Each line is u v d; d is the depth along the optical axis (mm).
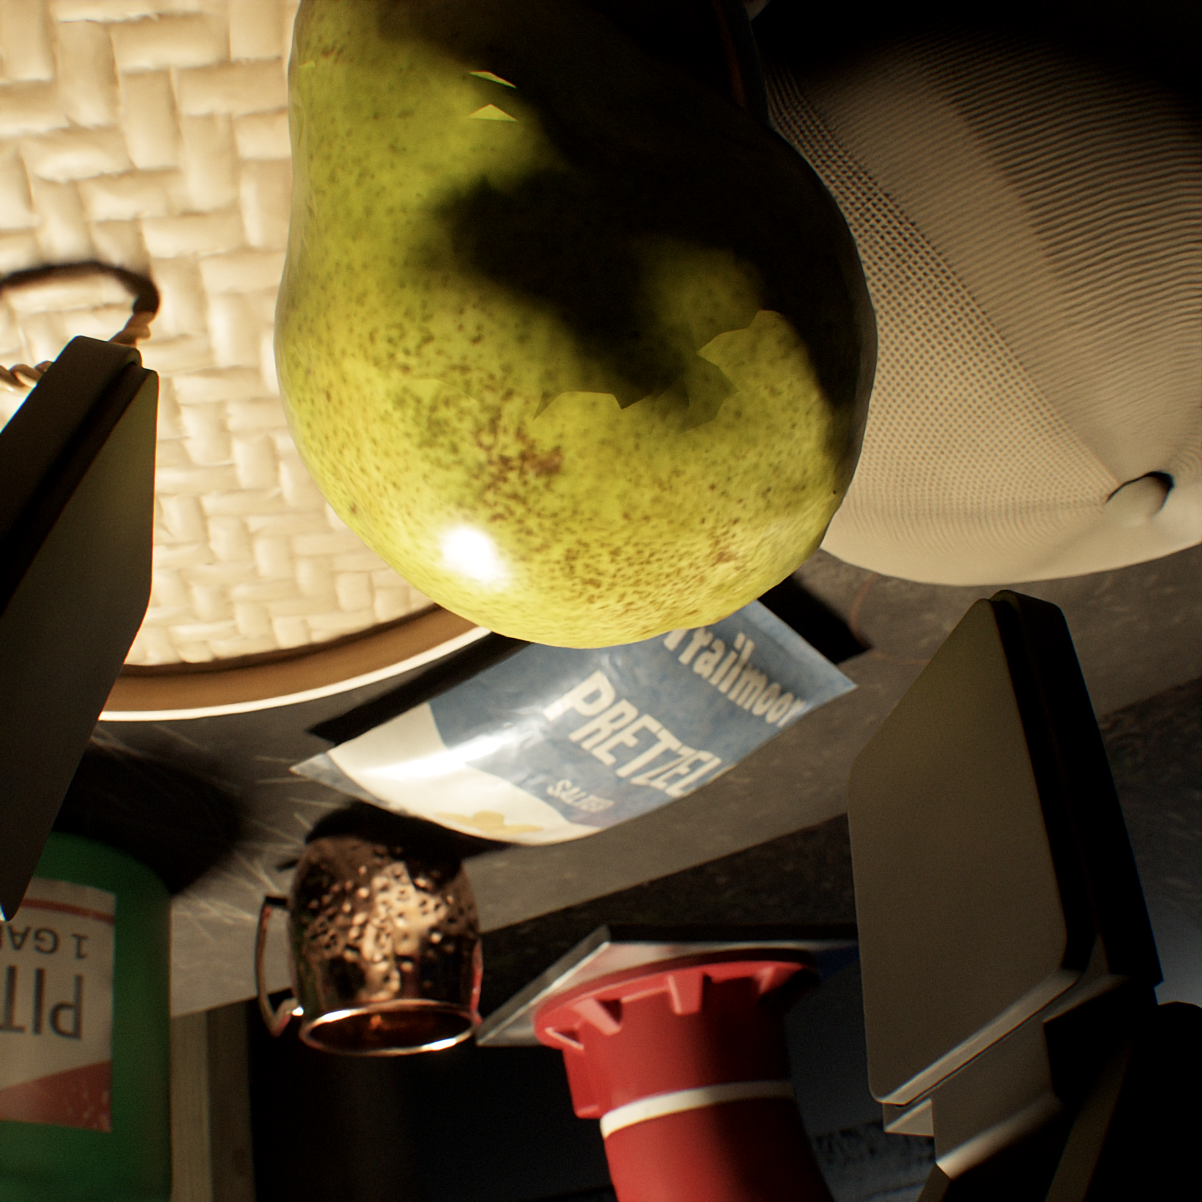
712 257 106
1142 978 68
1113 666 504
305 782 471
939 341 202
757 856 1959
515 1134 3980
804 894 2170
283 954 639
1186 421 206
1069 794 79
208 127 128
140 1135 424
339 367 110
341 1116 1698
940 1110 82
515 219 102
